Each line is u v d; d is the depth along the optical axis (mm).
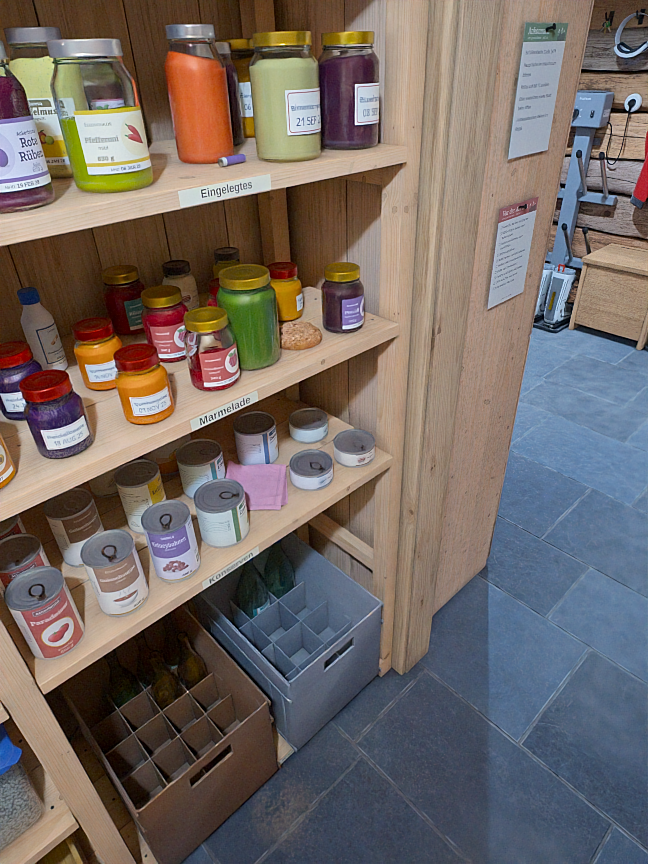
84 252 952
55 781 850
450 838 1264
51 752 821
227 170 695
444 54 779
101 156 573
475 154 891
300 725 1298
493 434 1539
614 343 3323
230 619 1611
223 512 903
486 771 1379
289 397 1364
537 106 1062
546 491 2238
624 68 3066
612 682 1563
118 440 706
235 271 811
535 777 1365
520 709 1506
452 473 1456
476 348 1284
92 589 879
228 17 965
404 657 1557
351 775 1381
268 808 1325
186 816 1106
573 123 3242
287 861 1237
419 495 1237
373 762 1405
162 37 906
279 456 1156
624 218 3368
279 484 1074
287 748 1351
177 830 1103
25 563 782
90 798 922
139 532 976
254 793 1353
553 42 1019
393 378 1053
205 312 775
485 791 1342
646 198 3120
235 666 1222
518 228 1189
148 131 947
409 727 1474
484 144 897
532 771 1376
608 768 1378
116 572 787
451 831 1276
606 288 3234
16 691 735
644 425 2604
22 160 516
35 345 828
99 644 796
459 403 1331
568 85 1123
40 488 636
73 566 917
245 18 959
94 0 822
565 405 2768
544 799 1325
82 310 988
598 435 2548
